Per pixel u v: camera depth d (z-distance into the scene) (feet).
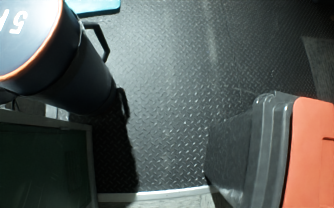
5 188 0.655
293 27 2.876
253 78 2.557
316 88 2.683
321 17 3.057
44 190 0.953
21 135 0.812
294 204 0.662
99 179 2.102
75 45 0.951
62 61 0.874
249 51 2.634
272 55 2.678
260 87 2.545
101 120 2.234
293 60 2.723
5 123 0.742
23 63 0.657
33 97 0.918
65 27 0.799
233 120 1.494
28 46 0.666
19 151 0.779
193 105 2.389
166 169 2.213
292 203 0.663
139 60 2.421
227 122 1.647
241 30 2.690
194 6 2.676
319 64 2.776
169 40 2.518
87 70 1.206
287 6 2.969
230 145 1.463
